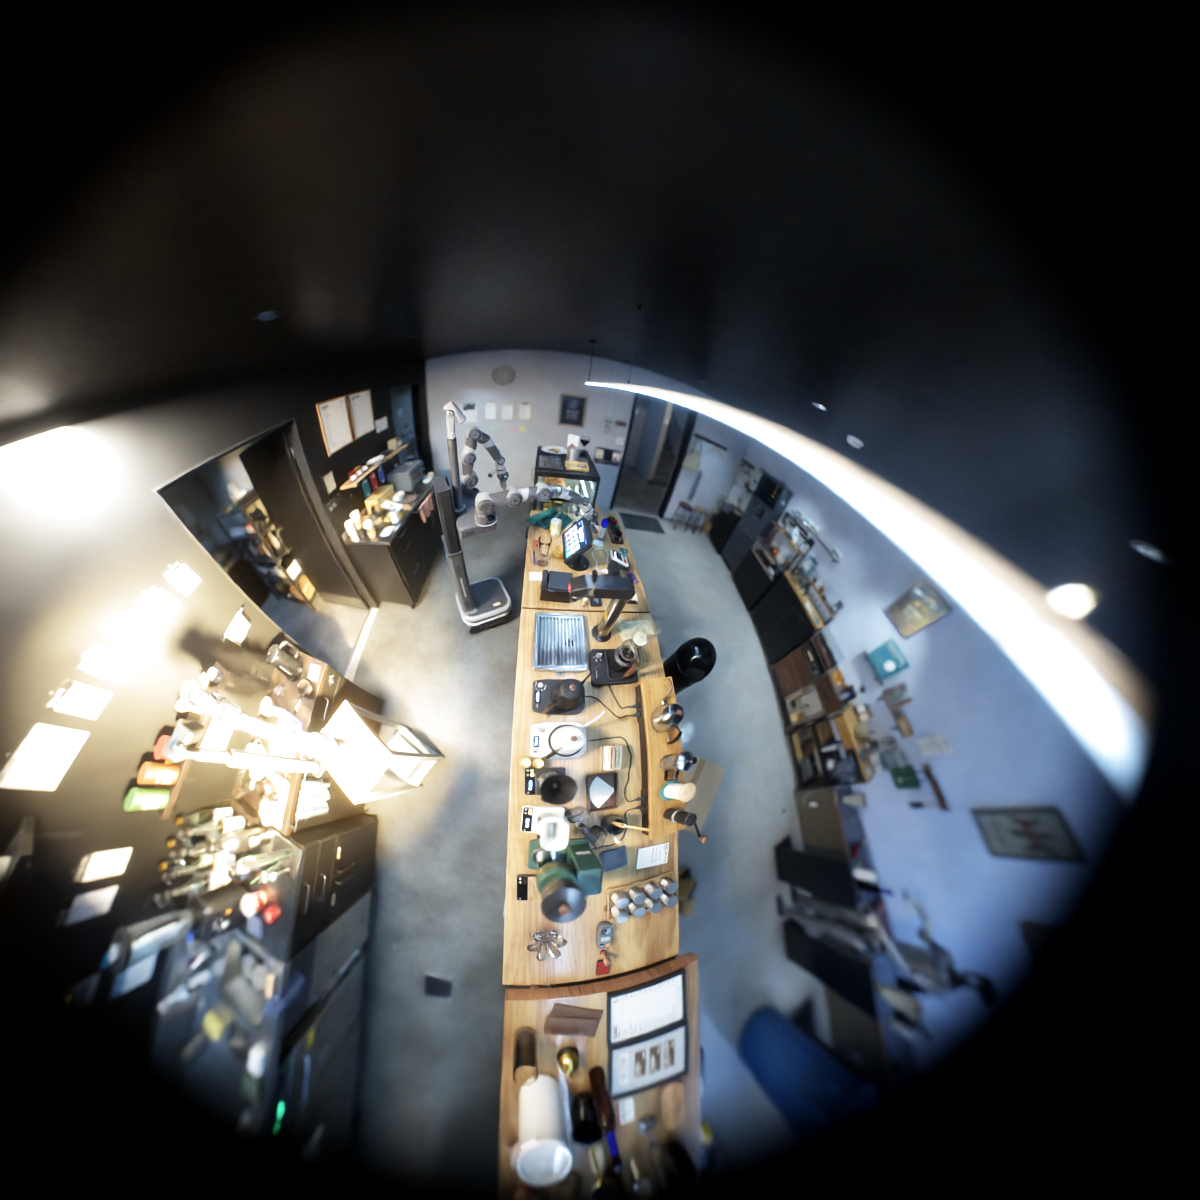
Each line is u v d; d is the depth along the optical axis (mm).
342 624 1912
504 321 819
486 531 1330
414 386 2072
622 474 4917
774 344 230
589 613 1230
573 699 792
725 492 3133
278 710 534
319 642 1695
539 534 1647
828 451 744
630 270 214
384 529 1618
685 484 3184
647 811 489
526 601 1257
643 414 4342
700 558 3082
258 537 1030
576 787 489
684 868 511
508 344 1581
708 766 850
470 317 689
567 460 1775
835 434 433
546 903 152
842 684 734
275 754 387
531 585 1334
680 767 502
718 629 2208
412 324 607
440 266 205
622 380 2133
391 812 826
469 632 2010
